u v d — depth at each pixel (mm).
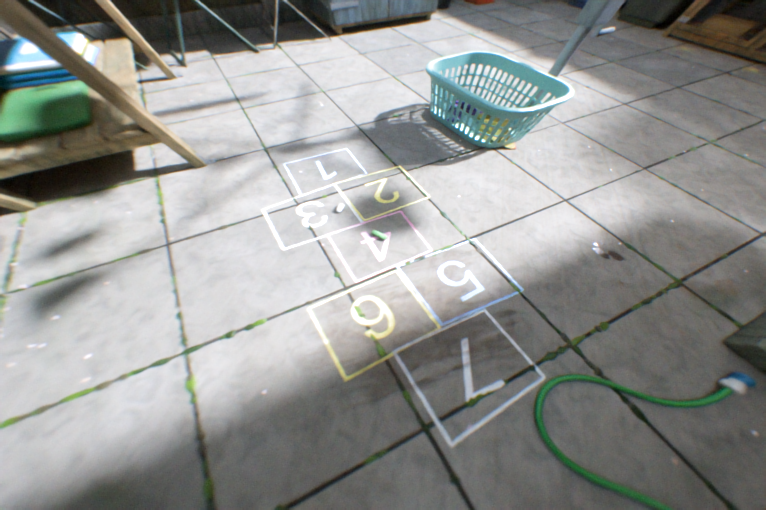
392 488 488
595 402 565
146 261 772
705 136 1119
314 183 959
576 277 736
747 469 501
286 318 673
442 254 783
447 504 475
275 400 569
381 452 516
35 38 537
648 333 648
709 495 480
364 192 933
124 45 1172
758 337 595
